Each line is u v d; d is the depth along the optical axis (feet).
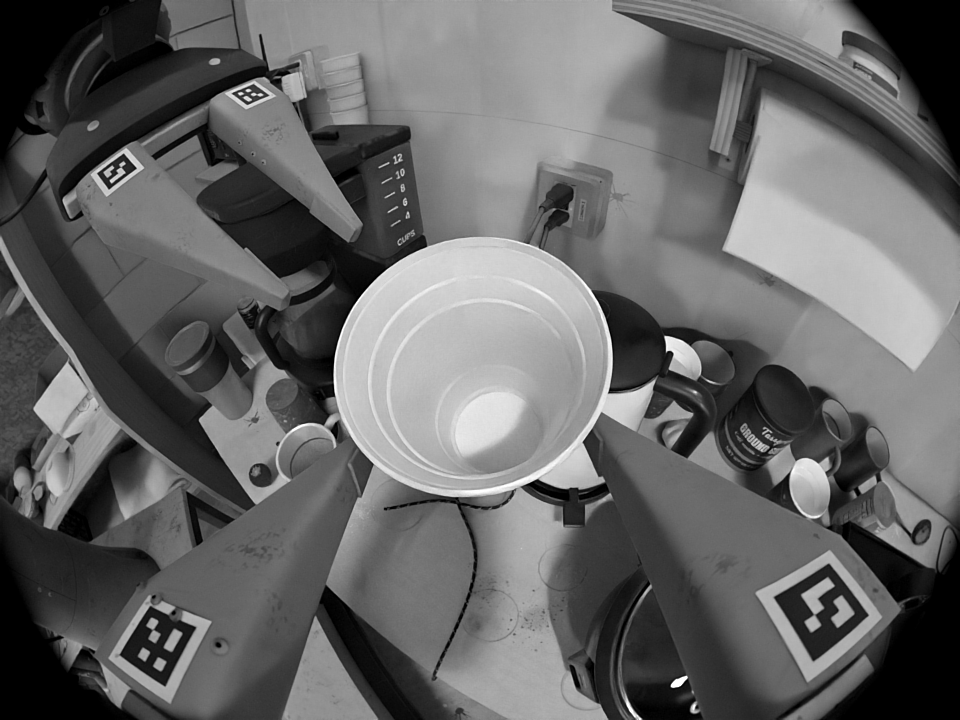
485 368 0.598
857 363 1.096
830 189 0.522
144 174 0.251
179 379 3.288
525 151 1.653
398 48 1.535
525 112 1.489
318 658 2.240
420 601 1.145
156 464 2.613
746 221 0.747
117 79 0.205
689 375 1.408
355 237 0.434
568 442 0.286
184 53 0.280
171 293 2.855
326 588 2.968
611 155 1.405
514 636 1.045
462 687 0.917
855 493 1.075
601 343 0.317
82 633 0.446
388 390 0.414
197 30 1.583
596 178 1.407
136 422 2.095
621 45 1.000
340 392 0.325
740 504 0.168
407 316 0.421
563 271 0.349
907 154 0.424
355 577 1.201
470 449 0.638
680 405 1.615
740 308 1.465
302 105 2.294
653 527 0.186
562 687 0.892
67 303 1.695
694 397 0.901
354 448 0.319
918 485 0.908
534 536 1.298
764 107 0.548
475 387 0.647
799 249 0.678
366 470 0.326
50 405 1.396
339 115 1.806
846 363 1.149
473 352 0.552
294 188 0.404
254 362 3.060
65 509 1.304
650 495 0.204
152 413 2.696
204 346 1.333
